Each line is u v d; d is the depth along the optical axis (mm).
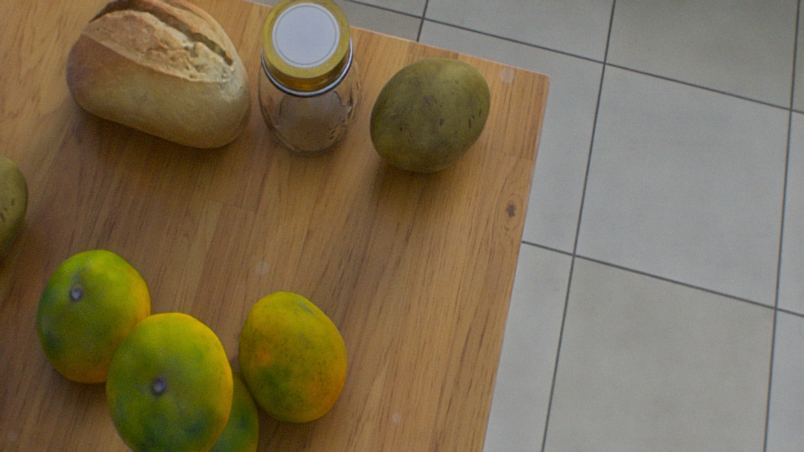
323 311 905
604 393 1877
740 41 2172
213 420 753
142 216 936
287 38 901
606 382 1885
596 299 1946
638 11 2196
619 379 1888
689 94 2120
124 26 915
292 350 807
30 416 865
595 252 1983
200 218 937
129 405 741
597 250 1985
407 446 861
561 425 1854
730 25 2187
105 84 911
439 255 927
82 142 964
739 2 2210
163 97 903
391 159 924
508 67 1003
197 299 907
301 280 915
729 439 1849
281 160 960
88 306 832
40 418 865
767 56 2159
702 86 2129
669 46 2164
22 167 953
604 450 1838
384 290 913
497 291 914
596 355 1905
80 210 938
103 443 858
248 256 923
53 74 992
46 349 843
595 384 1884
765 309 1944
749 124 2096
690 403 1873
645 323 1930
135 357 745
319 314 848
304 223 936
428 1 2199
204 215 938
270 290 911
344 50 897
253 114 978
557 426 1853
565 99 2111
